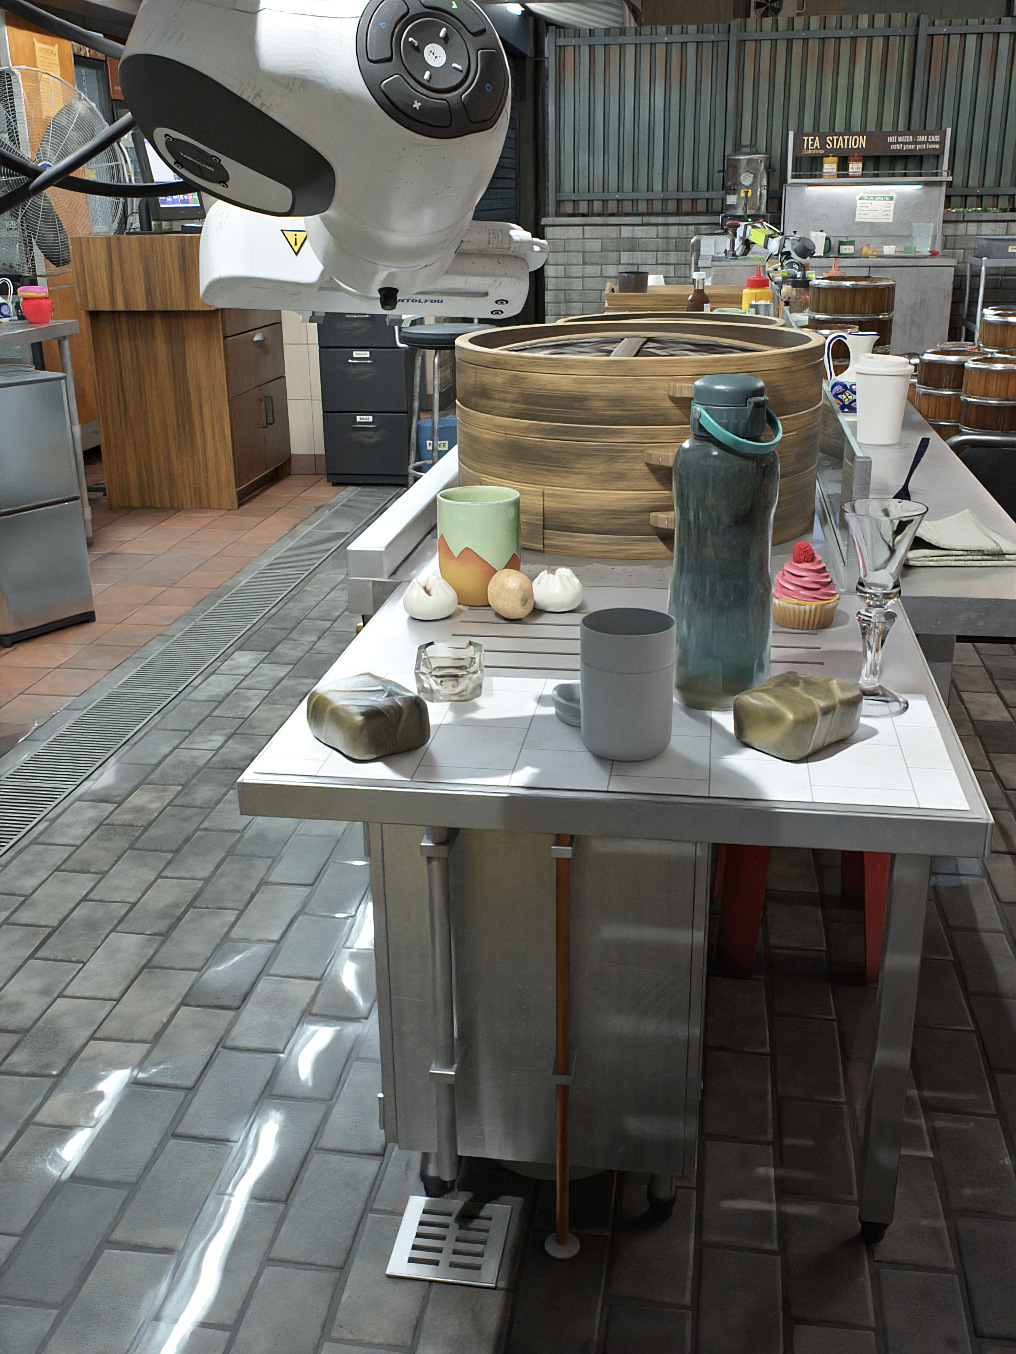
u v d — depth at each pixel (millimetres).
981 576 1411
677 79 7806
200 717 3368
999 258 7286
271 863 2628
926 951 2291
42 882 2570
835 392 2358
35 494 3874
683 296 3719
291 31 576
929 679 1117
